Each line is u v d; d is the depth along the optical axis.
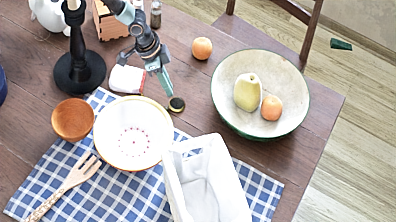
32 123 1.609
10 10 1.857
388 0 2.737
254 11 3.057
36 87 1.683
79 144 1.580
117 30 1.795
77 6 1.536
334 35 3.004
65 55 1.749
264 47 2.271
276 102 1.647
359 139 2.628
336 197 2.442
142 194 1.508
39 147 1.565
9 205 1.454
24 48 1.767
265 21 3.021
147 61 1.522
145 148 1.583
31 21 1.835
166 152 1.414
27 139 1.577
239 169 1.574
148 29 1.489
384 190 2.478
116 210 1.474
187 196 1.490
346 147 2.597
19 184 1.494
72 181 1.503
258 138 1.560
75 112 1.614
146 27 1.488
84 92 1.671
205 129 1.643
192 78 1.747
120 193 1.504
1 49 1.758
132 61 1.768
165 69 1.613
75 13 1.529
